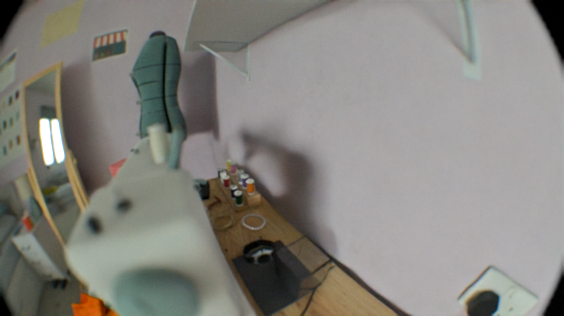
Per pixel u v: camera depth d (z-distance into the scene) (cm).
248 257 33.7
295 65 34.5
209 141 127.5
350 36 21.4
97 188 84.2
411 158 19.2
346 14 20.1
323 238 39.7
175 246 9.2
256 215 50.8
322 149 34.3
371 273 27.8
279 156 49.2
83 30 38.0
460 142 12.7
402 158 20.4
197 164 128.2
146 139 32.9
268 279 31.2
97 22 42.8
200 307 9.4
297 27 30.2
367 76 21.8
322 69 28.7
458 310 10.3
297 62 33.7
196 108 113.0
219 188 66.2
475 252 10.6
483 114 9.2
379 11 15.4
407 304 19.9
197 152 125.0
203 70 105.0
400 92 18.2
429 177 17.2
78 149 67.8
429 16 10.1
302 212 45.3
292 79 36.7
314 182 38.6
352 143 27.7
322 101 31.1
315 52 28.7
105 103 72.9
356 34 20.4
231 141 86.4
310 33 28.0
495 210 8.7
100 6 36.9
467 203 12.5
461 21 6.7
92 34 45.0
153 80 57.0
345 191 31.2
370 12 16.7
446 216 15.2
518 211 5.4
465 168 12.5
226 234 43.6
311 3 22.4
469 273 10.8
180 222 9.9
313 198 40.1
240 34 39.7
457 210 13.8
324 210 37.5
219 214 51.4
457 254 13.2
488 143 9.3
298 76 34.7
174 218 10.0
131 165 18.5
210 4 20.9
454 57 10.1
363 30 19.1
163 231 9.1
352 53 22.4
